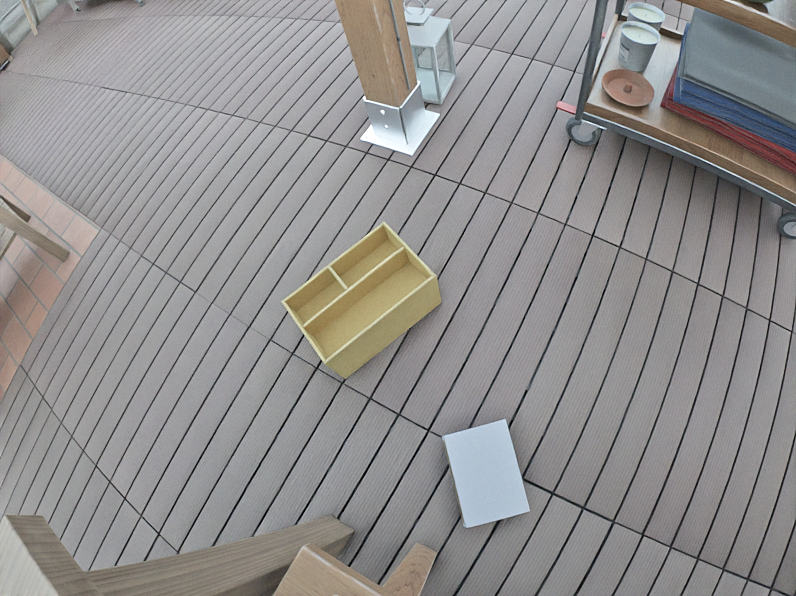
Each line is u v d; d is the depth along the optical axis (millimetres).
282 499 891
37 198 1545
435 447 879
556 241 1005
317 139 1278
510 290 980
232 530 879
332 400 970
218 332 1087
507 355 927
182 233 1242
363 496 865
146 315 1152
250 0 1794
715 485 720
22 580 176
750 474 706
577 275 972
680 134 869
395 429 909
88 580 201
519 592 729
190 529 899
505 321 955
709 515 699
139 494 948
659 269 927
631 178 1032
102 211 1381
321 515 863
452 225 1073
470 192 1101
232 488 919
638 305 906
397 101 1048
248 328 1077
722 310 855
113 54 1933
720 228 930
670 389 821
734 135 809
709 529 693
